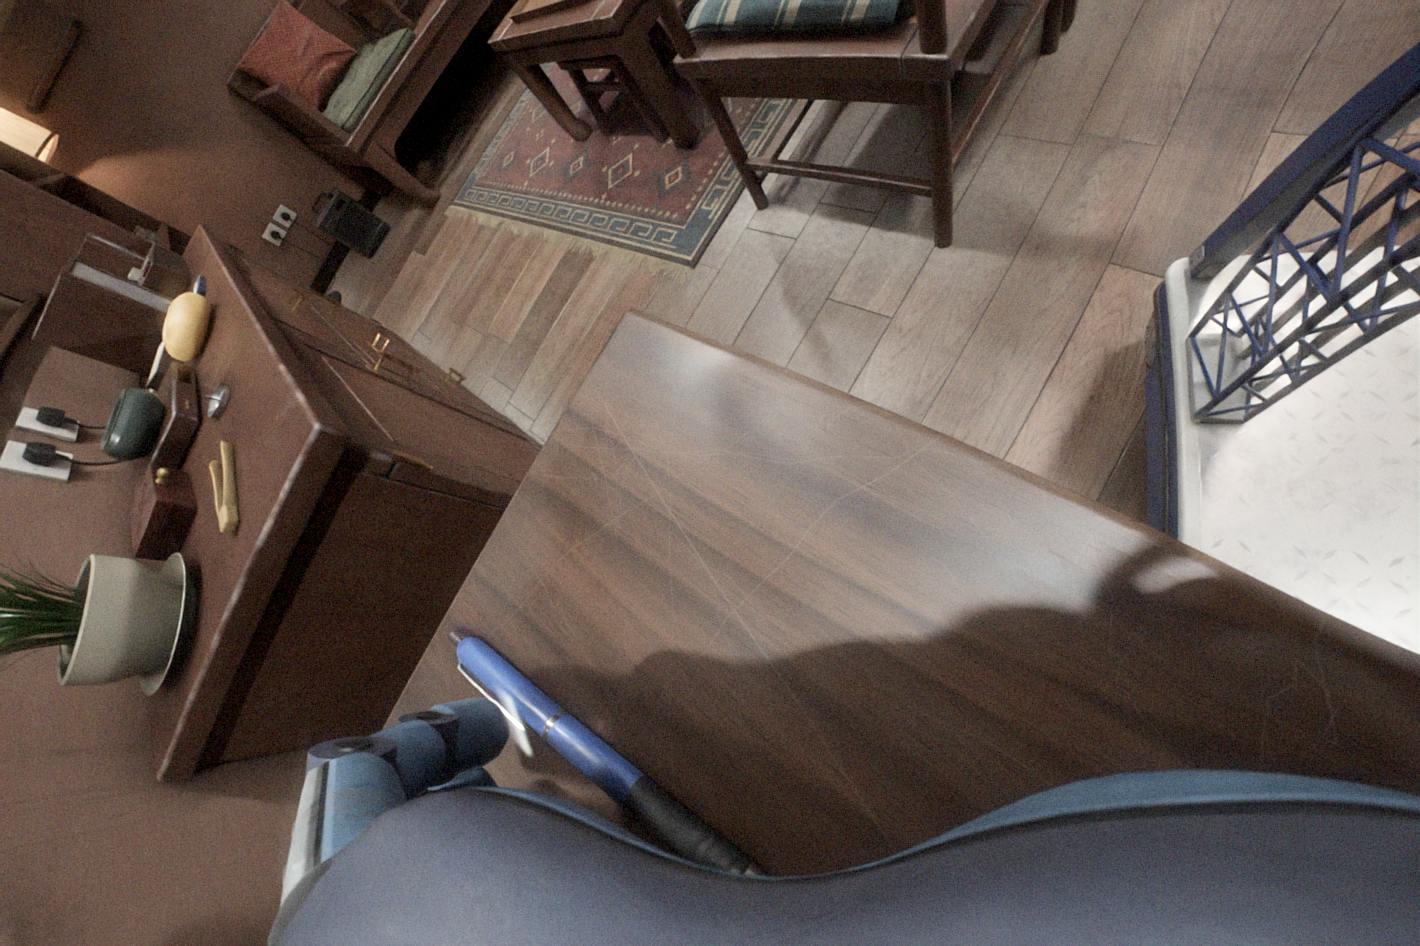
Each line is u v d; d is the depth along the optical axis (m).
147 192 1.830
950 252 0.910
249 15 1.781
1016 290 0.830
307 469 0.392
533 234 1.638
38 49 1.417
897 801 0.098
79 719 0.406
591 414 0.172
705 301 1.182
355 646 0.525
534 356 1.454
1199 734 0.075
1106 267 0.763
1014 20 0.956
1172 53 0.770
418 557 0.536
